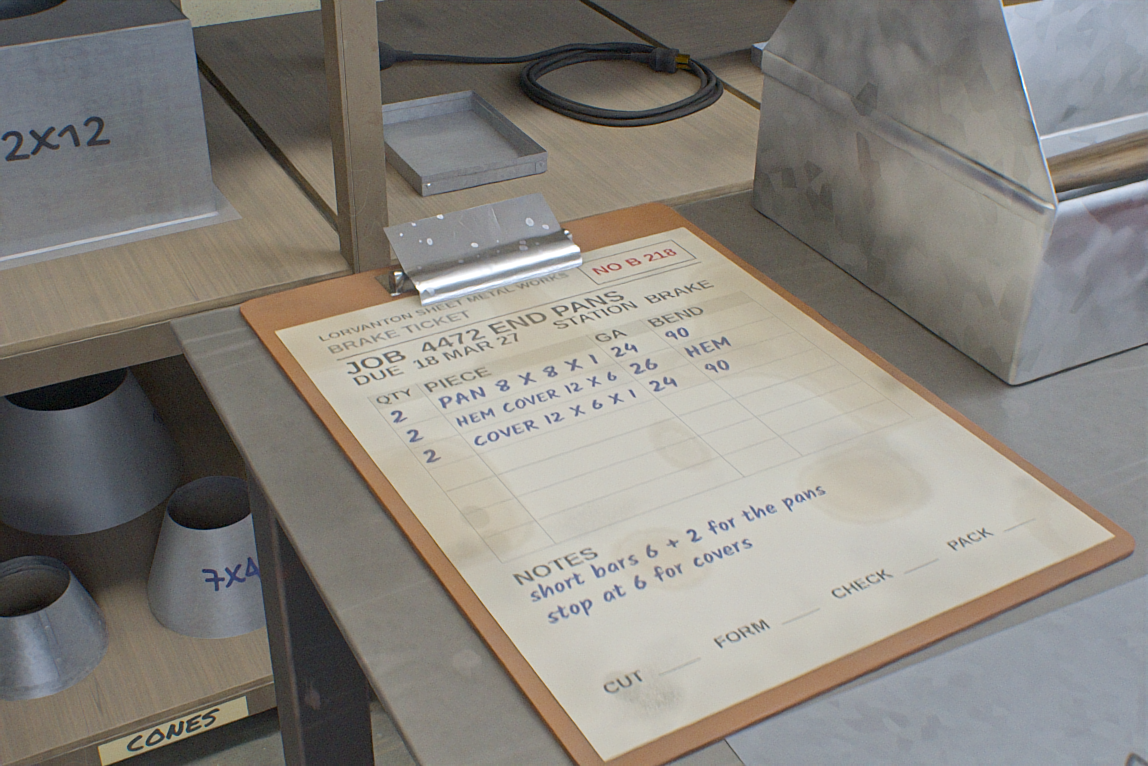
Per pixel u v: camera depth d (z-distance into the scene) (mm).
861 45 624
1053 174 725
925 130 600
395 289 643
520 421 558
